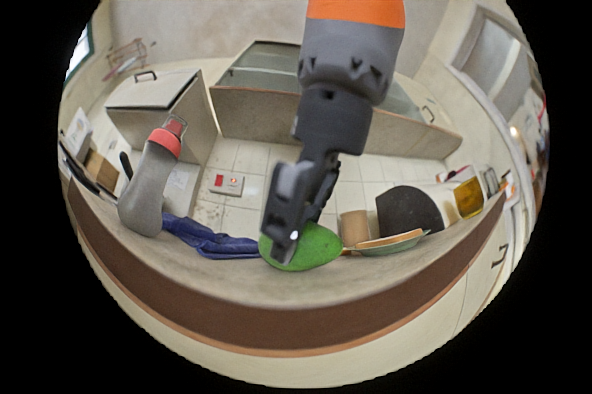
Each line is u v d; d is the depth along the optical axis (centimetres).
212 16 88.8
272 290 6.5
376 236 53.7
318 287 7.4
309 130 11.8
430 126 63.7
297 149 75.8
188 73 39.2
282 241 8.7
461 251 6.2
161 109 30.4
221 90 49.2
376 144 75.7
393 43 10.3
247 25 102.8
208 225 44.9
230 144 69.0
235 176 56.3
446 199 27.4
